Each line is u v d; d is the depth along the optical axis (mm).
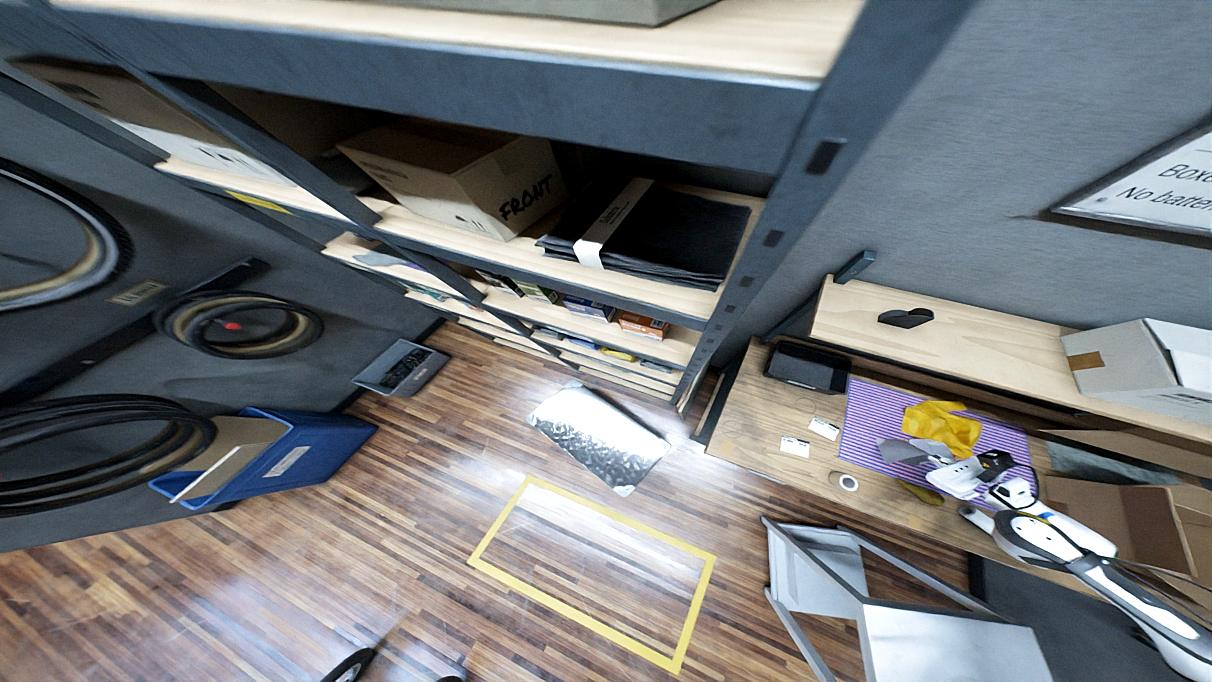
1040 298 616
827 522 1595
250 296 1232
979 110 379
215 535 1587
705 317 430
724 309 371
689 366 738
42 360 982
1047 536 563
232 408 1468
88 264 924
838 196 556
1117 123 349
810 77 133
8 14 295
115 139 645
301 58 218
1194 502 759
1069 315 632
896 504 936
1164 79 309
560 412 1628
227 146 546
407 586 1461
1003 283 612
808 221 201
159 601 1437
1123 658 974
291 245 1387
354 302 1735
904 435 1055
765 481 1710
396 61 193
